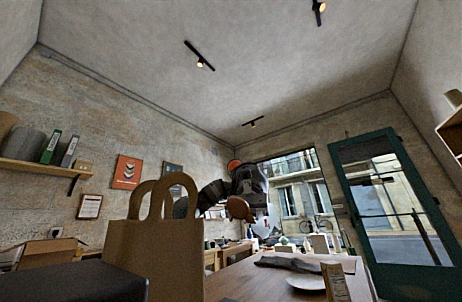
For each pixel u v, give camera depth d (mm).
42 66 1513
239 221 3450
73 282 151
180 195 2407
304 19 1526
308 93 2524
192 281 373
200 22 1507
